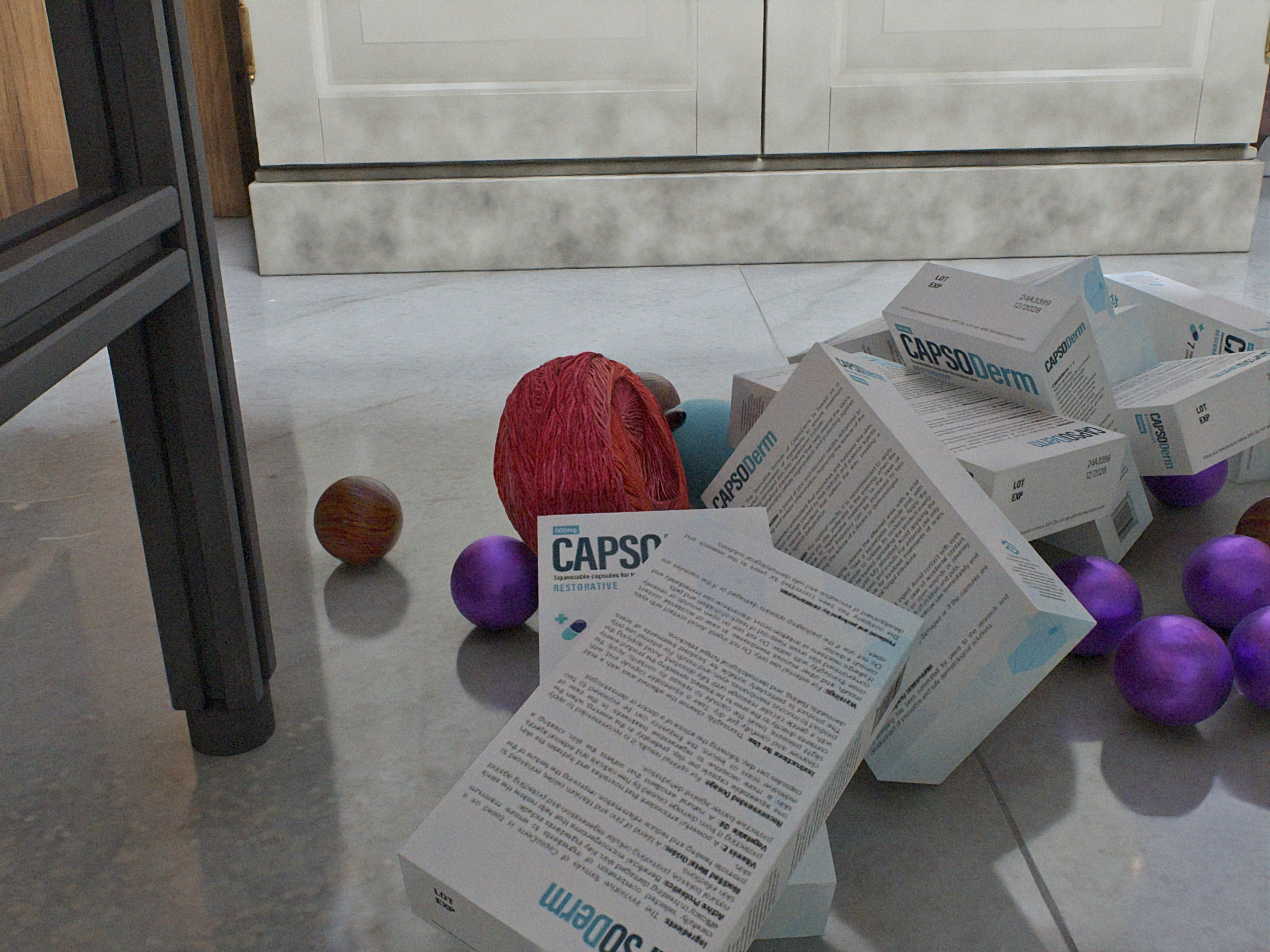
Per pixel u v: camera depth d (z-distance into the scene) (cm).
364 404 86.3
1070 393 54.8
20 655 55.7
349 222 119.9
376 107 115.3
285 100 114.8
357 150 116.7
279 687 52.9
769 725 36.2
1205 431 58.6
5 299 28.9
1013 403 55.7
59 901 41.0
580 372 55.9
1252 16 114.4
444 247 121.0
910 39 114.6
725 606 39.3
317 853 43.0
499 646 55.7
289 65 113.7
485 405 85.6
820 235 121.6
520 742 35.8
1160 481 67.1
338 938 39.3
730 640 38.4
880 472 46.4
